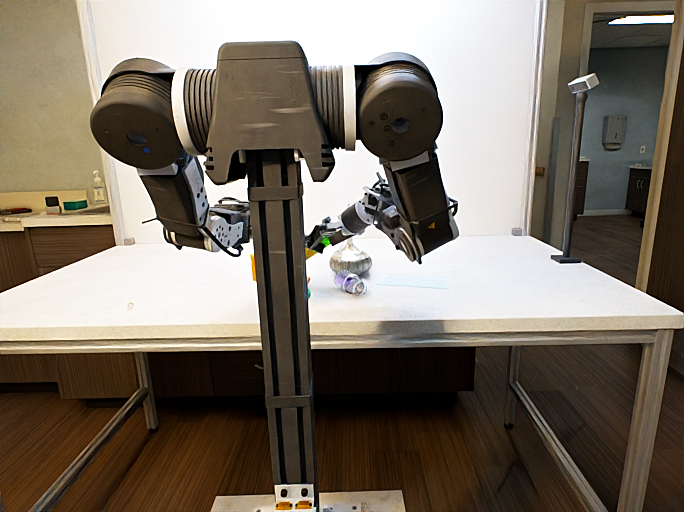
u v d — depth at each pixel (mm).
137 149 511
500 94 1473
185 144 502
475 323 835
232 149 485
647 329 842
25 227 1686
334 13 1421
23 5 2007
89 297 1025
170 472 1565
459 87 1470
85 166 2191
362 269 1105
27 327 856
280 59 463
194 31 1442
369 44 1442
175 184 571
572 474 1208
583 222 6225
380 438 1716
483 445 1658
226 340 865
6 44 2050
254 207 527
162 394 1865
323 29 1433
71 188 2219
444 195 599
